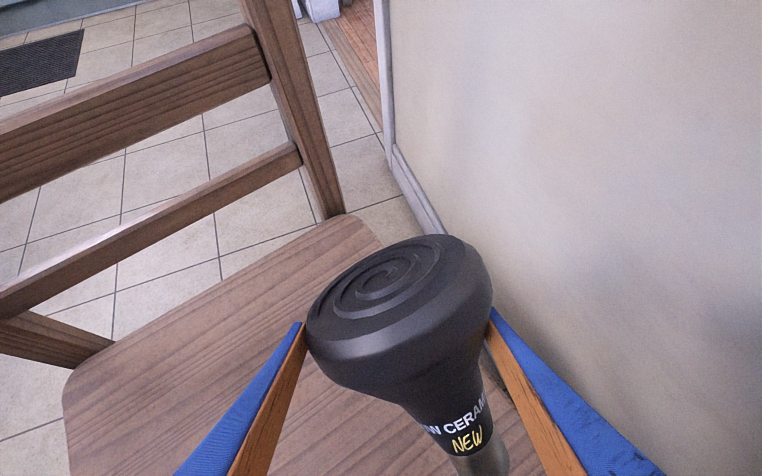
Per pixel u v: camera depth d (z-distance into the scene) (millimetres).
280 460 336
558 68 335
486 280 114
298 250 463
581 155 344
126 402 378
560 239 421
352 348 101
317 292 428
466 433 134
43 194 1215
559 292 462
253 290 437
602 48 283
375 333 98
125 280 993
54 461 758
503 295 640
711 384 291
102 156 274
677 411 337
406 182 985
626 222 319
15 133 234
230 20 1785
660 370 340
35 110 235
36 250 1082
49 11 1893
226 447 74
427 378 102
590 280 394
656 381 350
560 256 433
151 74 254
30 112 235
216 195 363
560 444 68
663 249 292
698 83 227
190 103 284
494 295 681
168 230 360
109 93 248
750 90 203
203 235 1054
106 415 373
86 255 327
